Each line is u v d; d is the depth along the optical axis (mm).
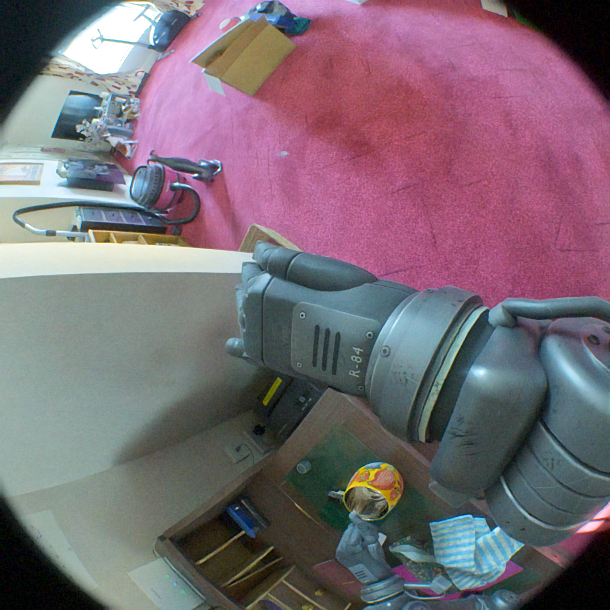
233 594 519
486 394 62
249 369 1082
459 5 669
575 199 689
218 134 1661
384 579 240
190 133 1844
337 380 122
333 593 537
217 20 1726
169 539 460
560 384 51
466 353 81
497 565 275
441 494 125
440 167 993
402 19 894
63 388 428
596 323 65
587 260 697
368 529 294
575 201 691
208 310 689
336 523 510
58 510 431
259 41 1115
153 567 428
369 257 1201
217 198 1677
